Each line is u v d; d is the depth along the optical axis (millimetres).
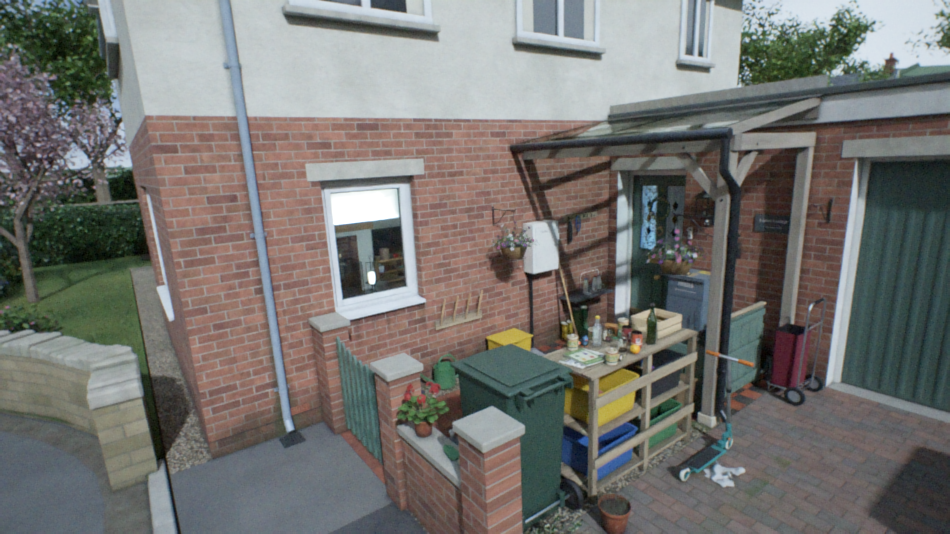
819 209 4425
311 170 4018
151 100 3318
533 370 2926
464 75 4733
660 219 5985
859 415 4124
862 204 4300
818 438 3830
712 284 3829
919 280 4100
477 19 4717
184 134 3461
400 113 4405
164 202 3457
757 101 4628
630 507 2955
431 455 2778
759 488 3302
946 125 3665
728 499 3212
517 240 4813
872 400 4353
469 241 5095
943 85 3619
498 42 4903
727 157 3422
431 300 4934
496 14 4835
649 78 6387
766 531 2930
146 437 3737
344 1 3954
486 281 5319
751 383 4773
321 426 4365
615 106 5973
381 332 4656
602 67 5838
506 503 2397
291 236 4014
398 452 3155
